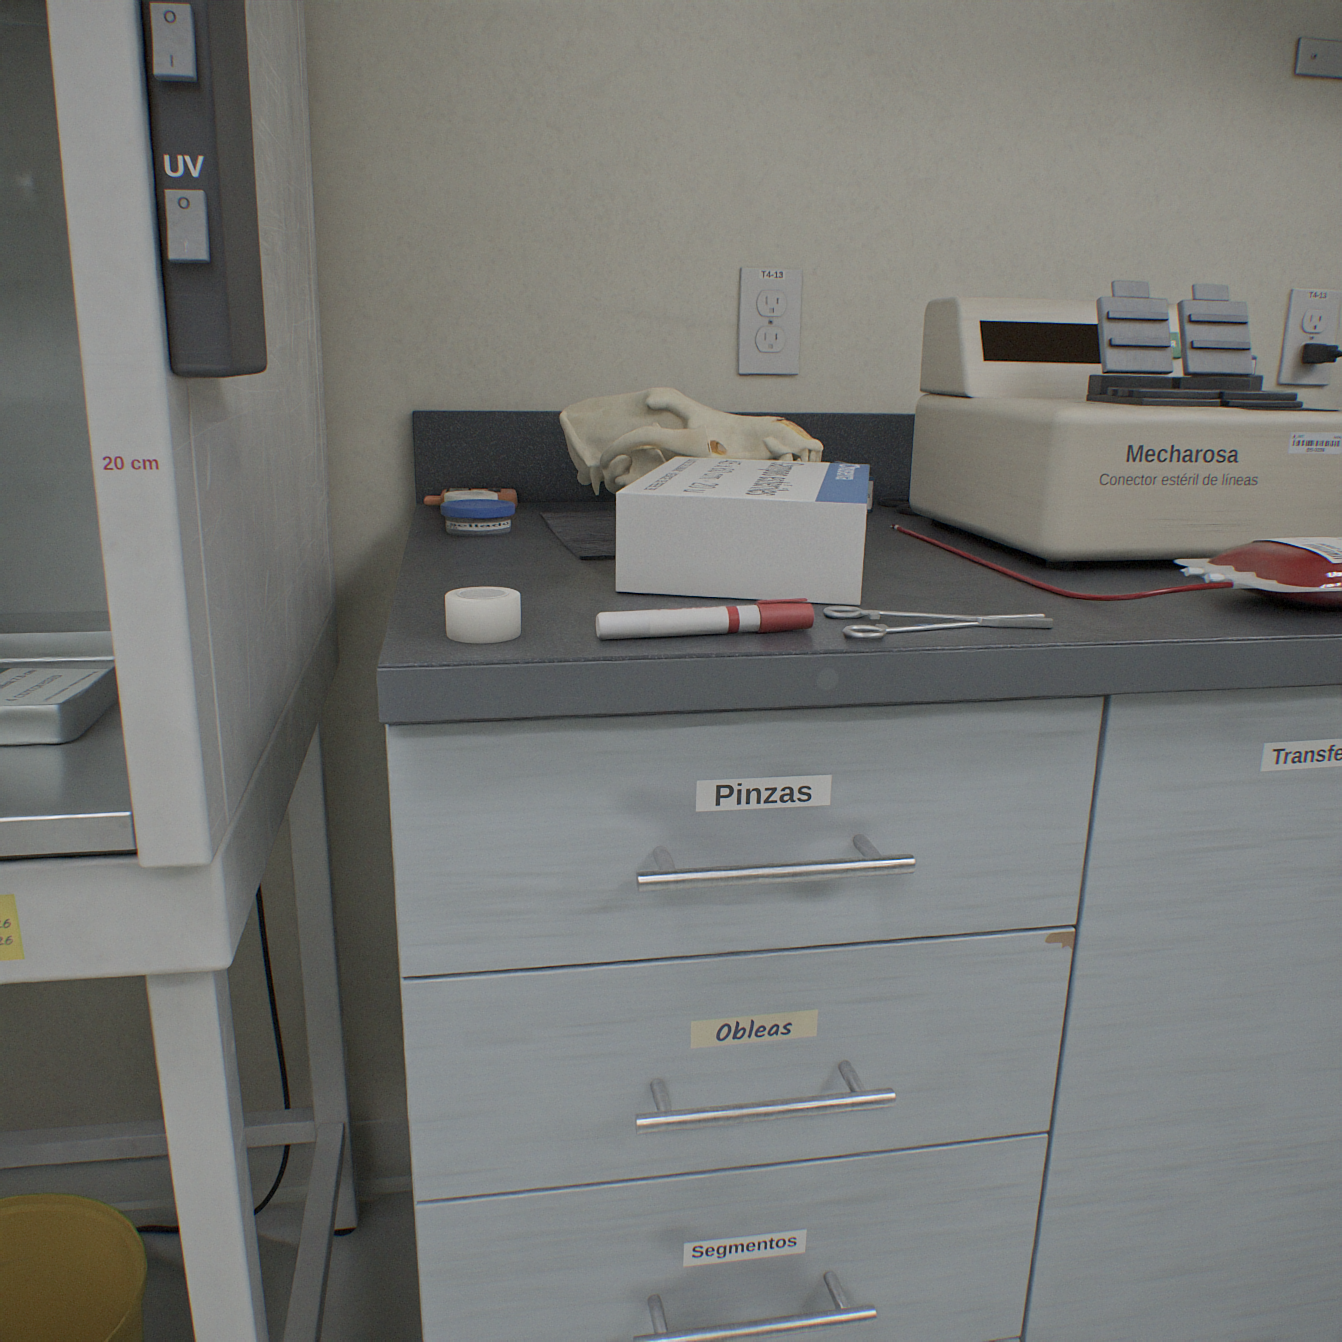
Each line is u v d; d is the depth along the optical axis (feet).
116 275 1.743
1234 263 4.527
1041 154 4.279
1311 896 2.643
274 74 3.015
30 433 3.702
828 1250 2.667
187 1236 2.427
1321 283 4.615
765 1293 2.669
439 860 2.237
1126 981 2.611
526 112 3.931
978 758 2.388
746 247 4.182
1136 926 2.575
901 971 2.494
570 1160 2.474
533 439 4.174
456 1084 2.375
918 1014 2.533
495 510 3.431
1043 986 2.573
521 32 3.861
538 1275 2.541
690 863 2.334
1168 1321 2.935
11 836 1.974
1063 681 2.287
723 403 4.319
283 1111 4.563
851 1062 2.535
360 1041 4.757
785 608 2.297
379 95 3.836
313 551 3.578
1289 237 4.539
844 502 2.511
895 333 4.363
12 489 3.737
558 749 2.219
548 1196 2.489
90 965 2.094
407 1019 2.316
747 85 4.033
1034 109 4.230
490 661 2.078
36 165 3.500
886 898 2.438
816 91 4.079
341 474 4.144
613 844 2.293
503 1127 2.423
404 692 2.058
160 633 1.897
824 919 2.425
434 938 2.279
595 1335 2.615
